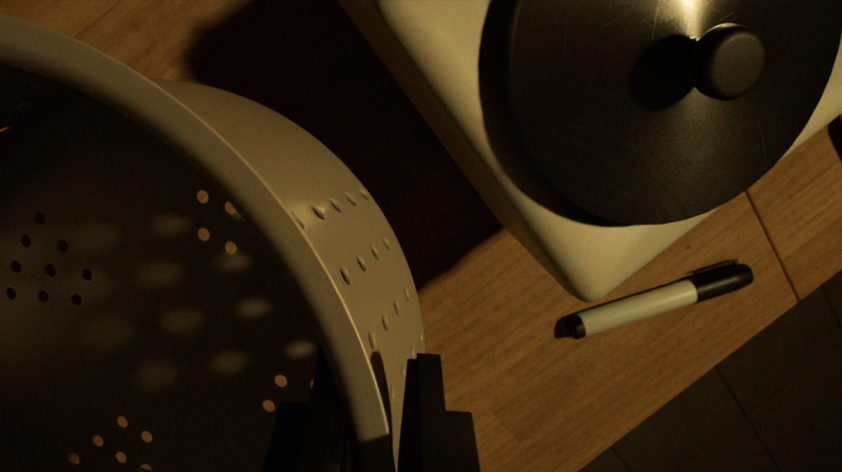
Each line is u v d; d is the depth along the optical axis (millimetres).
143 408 253
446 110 273
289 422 141
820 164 486
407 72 280
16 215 248
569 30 252
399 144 397
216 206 237
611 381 510
